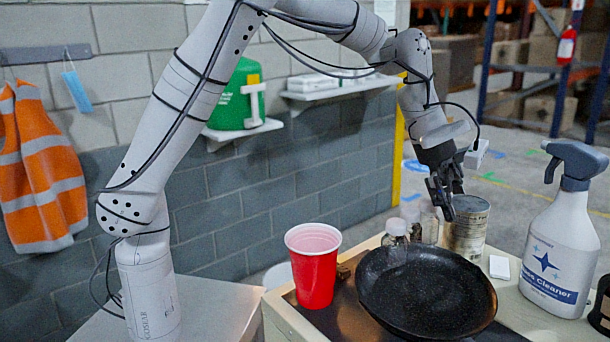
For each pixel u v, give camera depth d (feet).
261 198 7.708
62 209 5.274
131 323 2.305
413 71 2.157
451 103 2.188
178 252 6.834
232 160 7.063
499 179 12.247
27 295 5.479
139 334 2.284
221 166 6.949
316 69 1.826
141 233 2.180
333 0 1.962
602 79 14.203
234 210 7.367
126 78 5.587
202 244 7.106
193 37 1.717
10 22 4.621
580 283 1.869
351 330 1.937
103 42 5.291
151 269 2.149
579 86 22.394
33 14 4.738
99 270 6.044
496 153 14.554
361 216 9.910
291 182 8.106
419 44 2.146
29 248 5.122
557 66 15.709
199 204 6.858
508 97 17.339
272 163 7.662
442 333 1.860
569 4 21.801
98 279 6.060
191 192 6.699
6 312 5.366
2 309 5.326
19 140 4.764
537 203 10.601
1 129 4.768
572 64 14.881
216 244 7.303
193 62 1.737
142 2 5.474
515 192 11.309
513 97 16.947
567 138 15.957
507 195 11.141
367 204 9.943
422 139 2.170
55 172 5.180
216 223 7.184
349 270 2.329
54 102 5.120
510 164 13.436
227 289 2.812
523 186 11.681
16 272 5.321
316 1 1.960
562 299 1.930
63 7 4.910
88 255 5.871
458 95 25.579
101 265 6.037
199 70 1.750
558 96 15.466
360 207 9.791
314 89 7.029
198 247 7.068
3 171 4.690
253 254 7.941
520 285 2.155
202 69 1.750
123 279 2.169
